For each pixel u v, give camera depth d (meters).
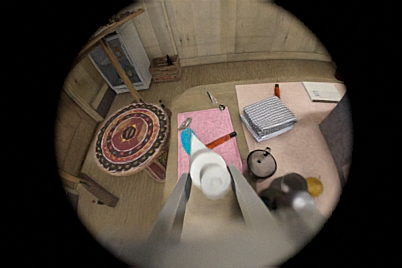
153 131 0.729
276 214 0.204
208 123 0.579
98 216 1.067
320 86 0.625
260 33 1.663
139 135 0.726
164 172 1.051
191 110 0.635
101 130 0.781
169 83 1.911
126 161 0.652
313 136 0.497
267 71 1.833
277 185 0.349
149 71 1.919
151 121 0.768
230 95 0.658
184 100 0.675
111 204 1.048
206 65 2.048
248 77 1.798
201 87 0.712
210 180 0.106
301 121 0.538
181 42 1.776
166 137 0.700
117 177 1.253
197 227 0.389
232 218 0.392
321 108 0.562
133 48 1.478
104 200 1.044
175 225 0.074
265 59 1.989
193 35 1.699
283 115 0.485
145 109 0.825
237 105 0.620
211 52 1.919
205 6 1.391
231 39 1.752
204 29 1.634
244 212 0.081
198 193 0.442
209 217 0.401
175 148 0.539
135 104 0.861
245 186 0.095
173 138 0.564
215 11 1.443
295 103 0.591
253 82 0.691
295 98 0.607
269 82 0.681
